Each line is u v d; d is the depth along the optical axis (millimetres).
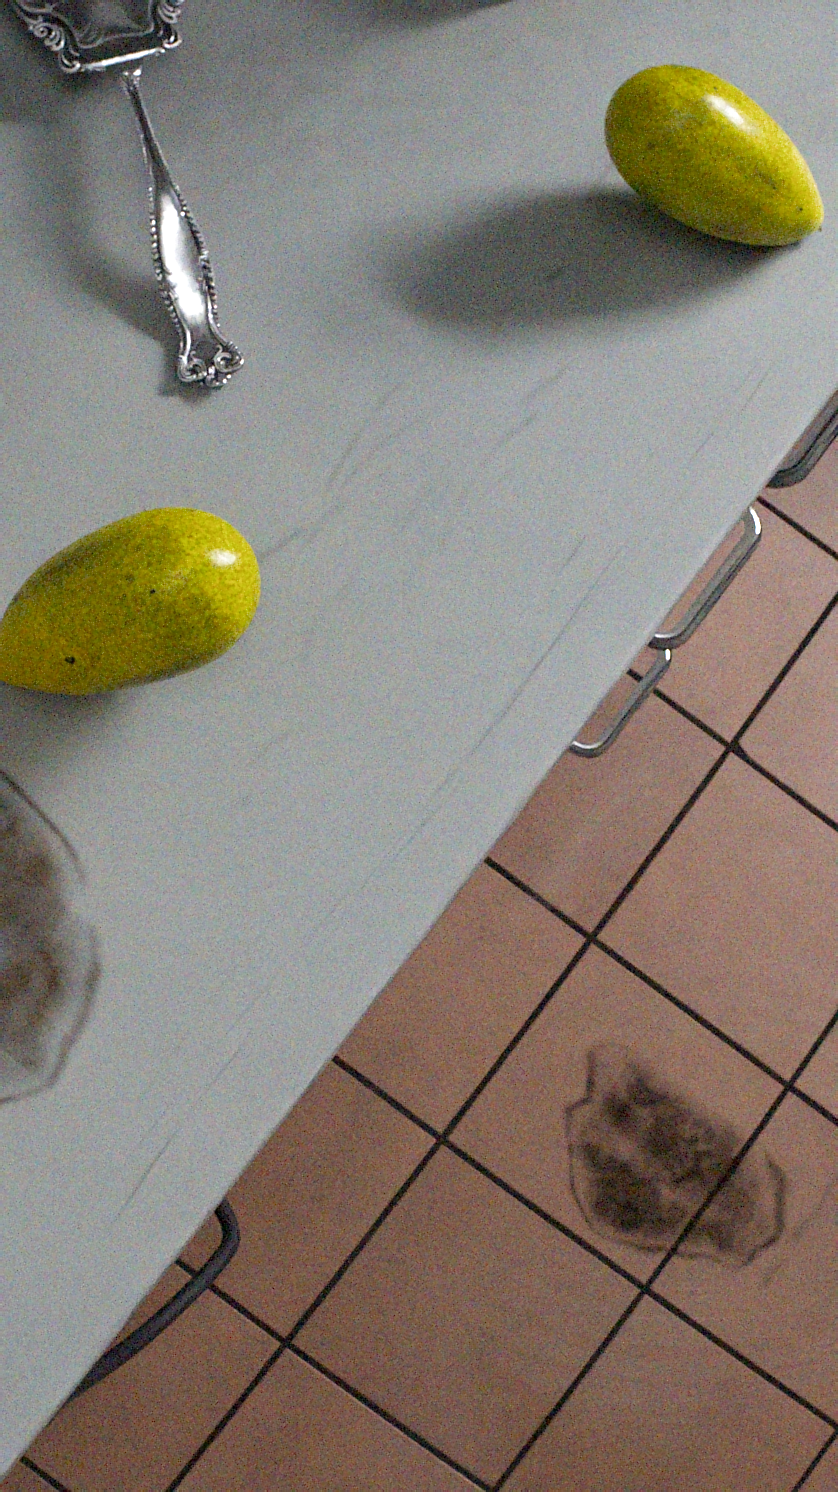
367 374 644
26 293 642
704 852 1524
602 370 652
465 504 636
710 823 1530
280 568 625
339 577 626
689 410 651
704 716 1551
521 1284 1432
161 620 555
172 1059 585
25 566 619
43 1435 1375
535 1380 1415
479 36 682
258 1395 1396
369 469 636
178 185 657
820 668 1570
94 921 593
